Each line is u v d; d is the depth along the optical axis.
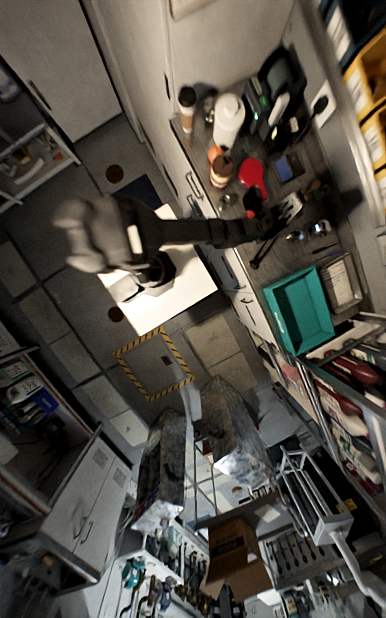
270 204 0.589
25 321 1.500
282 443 1.973
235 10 0.337
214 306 1.569
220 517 1.016
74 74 0.847
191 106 0.433
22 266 1.396
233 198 0.579
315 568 1.257
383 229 0.469
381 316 0.625
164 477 1.096
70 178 1.280
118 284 0.569
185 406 1.779
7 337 1.404
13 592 0.900
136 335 1.587
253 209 0.373
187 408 1.786
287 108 0.487
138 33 0.414
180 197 1.086
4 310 1.467
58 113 0.970
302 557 1.380
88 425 1.774
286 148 0.551
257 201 0.353
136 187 1.322
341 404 0.571
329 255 0.629
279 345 0.707
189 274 0.628
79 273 1.441
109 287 0.569
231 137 0.495
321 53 0.271
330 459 1.976
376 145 0.285
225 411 1.184
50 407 1.428
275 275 0.643
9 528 0.995
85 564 1.036
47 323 1.514
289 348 0.669
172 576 1.591
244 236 0.299
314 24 0.256
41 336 1.538
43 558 0.903
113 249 0.189
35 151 1.168
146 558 1.497
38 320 1.503
